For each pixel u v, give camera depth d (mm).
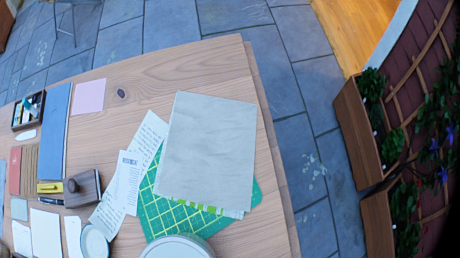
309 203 1018
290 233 360
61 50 1486
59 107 429
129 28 1545
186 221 345
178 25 1542
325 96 1298
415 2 556
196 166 387
